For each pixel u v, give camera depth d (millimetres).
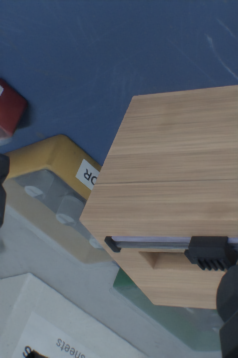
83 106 418
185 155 353
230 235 328
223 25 338
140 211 345
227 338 160
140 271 381
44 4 366
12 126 421
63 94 415
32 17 376
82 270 581
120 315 623
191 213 330
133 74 384
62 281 609
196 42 352
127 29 360
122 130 384
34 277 615
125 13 352
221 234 329
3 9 378
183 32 350
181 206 335
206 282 367
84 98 412
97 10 357
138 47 367
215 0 329
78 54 386
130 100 400
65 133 444
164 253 378
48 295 620
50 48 389
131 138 377
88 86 403
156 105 383
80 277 592
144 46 365
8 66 412
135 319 619
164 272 373
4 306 611
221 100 363
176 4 338
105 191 364
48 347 610
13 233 572
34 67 406
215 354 620
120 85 394
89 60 386
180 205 336
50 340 613
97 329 642
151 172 357
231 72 359
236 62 353
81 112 423
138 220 343
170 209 337
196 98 372
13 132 422
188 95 376
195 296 382
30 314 607
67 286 613
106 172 371
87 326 637
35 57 399
